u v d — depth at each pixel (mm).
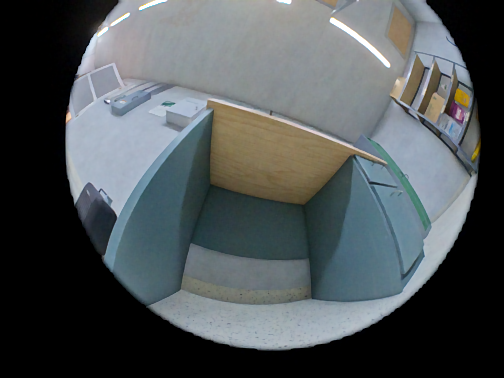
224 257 453
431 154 893
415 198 734
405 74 1472
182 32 1326
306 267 506
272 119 499
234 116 492
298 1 1135
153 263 108
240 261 464
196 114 1172
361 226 364
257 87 2040
